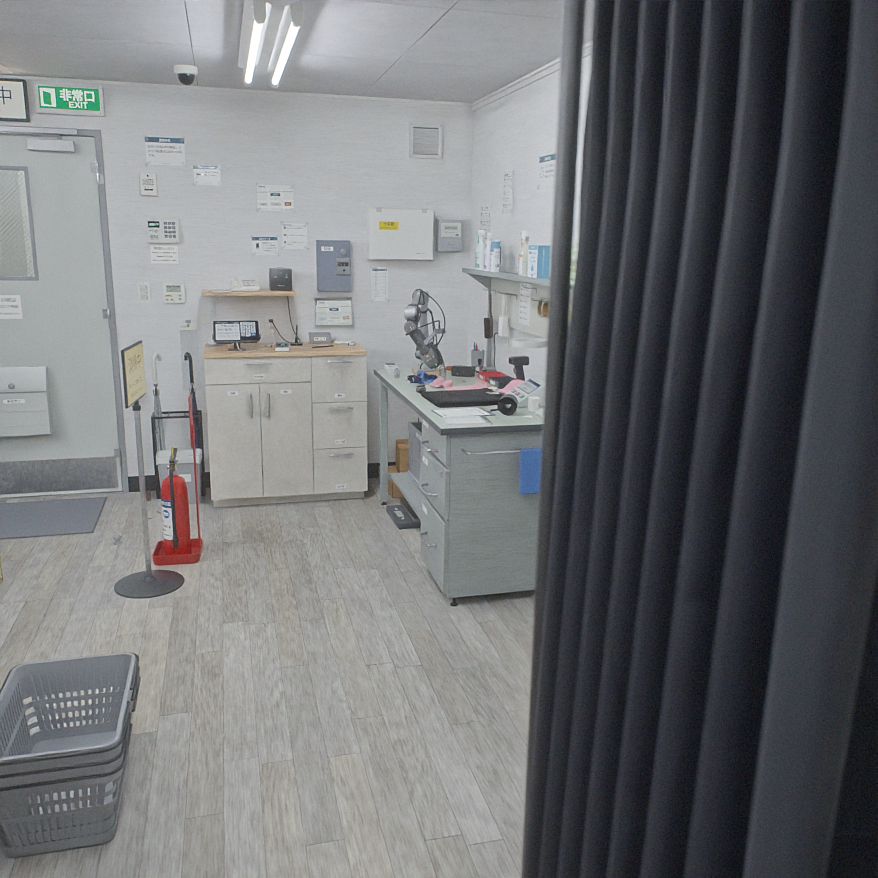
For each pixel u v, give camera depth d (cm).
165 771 244.4
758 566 55.3
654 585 66.1
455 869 208.3
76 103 446.5
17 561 397.8
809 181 49.9
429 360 416.9
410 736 263.5
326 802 232.2
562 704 85.0
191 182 474.5
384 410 475.8
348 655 313.8
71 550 412.6
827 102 49.0
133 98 456.6
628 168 72.1
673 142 62.7
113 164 461.9
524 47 355.5
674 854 66.3
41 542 422.5
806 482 48.0
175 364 496.2
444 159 508.5
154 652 313.6
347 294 512.8
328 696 285.6
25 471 488.5
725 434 58.4
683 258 60.2
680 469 64.0
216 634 328.5
